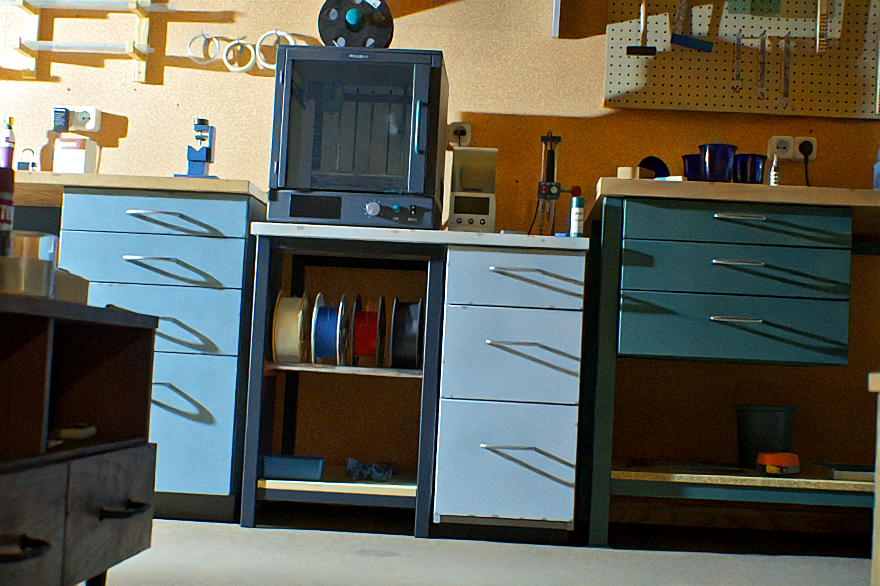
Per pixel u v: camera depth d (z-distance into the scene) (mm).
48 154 3800
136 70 3774
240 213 3191
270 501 3686
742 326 3080
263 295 3148
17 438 1648
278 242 3159
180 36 3803
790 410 3390
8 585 1461
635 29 3714
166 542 2802
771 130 3703
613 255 3123
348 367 3163
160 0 3813
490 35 3759
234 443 3177
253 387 3135
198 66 3795
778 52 3690
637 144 3719
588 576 2638
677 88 3697
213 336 3175
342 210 3177
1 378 1654
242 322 3196
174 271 3190
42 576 1571
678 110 3704
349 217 3175
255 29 3793
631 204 3111
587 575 2651
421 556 2799
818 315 3073
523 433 3079
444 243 3128
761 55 3659
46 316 1619
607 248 3125
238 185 3178
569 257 3100
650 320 3092
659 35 3709
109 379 2081
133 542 1962
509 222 3723
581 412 3640
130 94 3799
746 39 3697
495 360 3093
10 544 1462
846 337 3067
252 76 3785
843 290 3074
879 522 1554
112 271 3198
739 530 3581
